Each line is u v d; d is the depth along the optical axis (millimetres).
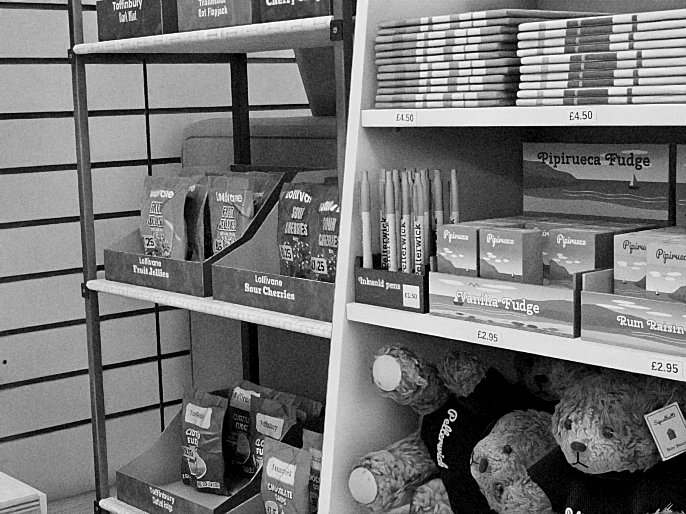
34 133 2218
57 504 2282
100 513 1954
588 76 1078
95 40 2284
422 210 1225
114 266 1875
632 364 1025
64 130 2257
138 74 2351
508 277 1144
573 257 1125
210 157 2270
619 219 1210
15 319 2222
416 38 1237
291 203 1689
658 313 1011
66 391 2303
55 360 2282
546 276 1196
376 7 1304
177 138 2421
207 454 1932
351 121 1309
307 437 1767
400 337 1367
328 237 1547
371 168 1318
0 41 2161
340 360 1311
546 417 1247
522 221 1229
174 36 1640
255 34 1501
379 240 1334
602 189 1222
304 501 1656
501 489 1226
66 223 2275
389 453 1306
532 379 1373
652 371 1009
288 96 2597
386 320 1261
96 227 2317
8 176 2191
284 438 1819
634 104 1045
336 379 1313
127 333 2381
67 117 2273
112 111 2334
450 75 1208
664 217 1169
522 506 1158
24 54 2193
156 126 2387
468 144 1415
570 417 1117
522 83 1139
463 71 1194
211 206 1843
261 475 1794
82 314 2312
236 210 1790
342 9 1375
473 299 1175
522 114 1127
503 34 1154
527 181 1298
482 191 1437
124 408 2390
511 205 1473
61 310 2282
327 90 2225
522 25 1128
